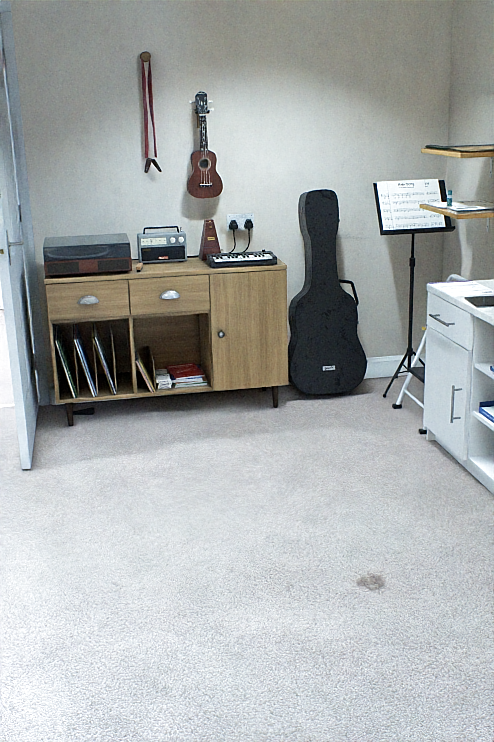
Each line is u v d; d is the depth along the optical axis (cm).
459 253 482.1
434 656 258.9
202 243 459.3
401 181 467.9
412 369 451.4
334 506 355.4
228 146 463.9
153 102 450.4
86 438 434.7
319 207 465.2
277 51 454.8
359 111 471.7
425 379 411.4
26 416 398.7
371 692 244.0
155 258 454.4
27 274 462.3
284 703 240.5
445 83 476.1
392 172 484.8
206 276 436.9
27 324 459.0
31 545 330.5
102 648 267.0
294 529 337.4
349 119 471.9
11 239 400.5
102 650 266.0
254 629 274.5
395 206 464.4
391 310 508.1
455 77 469.1
